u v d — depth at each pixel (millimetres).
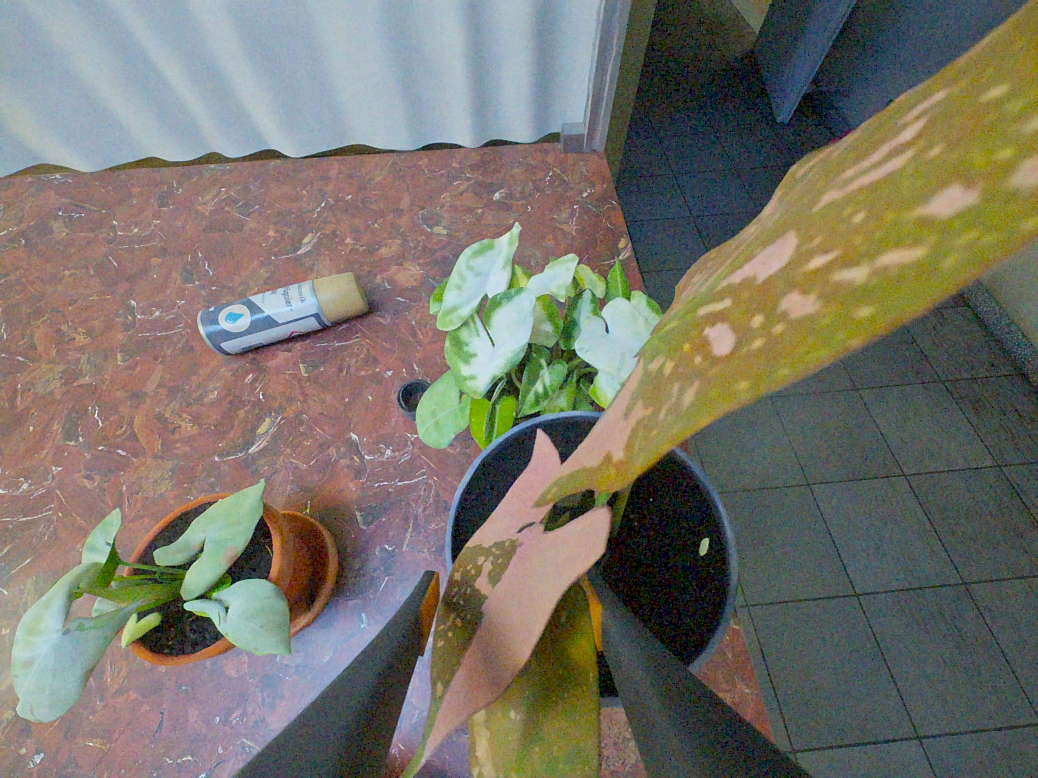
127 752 353
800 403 1435
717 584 151
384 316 573
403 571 416
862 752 992
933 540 1214
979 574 1169
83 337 567
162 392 522
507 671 86
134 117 688
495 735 98
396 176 720
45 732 361
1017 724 1010
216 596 286
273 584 308
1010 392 1437
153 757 351
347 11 580
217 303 590
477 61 643
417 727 357
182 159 753
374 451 478
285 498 454
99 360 548
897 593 1151
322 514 445
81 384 530
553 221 657
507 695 102
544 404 299
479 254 284
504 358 281
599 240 634
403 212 675
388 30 598
